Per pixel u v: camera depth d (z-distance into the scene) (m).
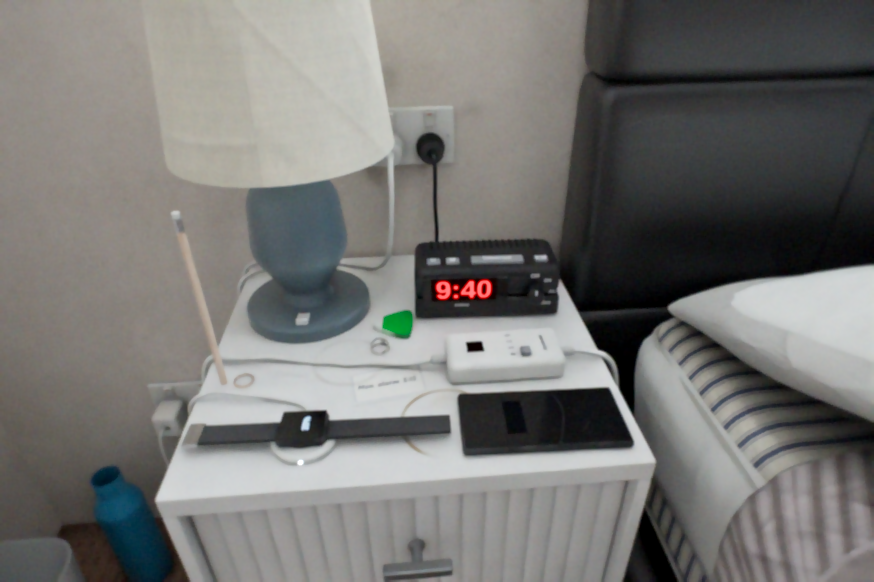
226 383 0.568
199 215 0.753
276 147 0.471
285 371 0.584
